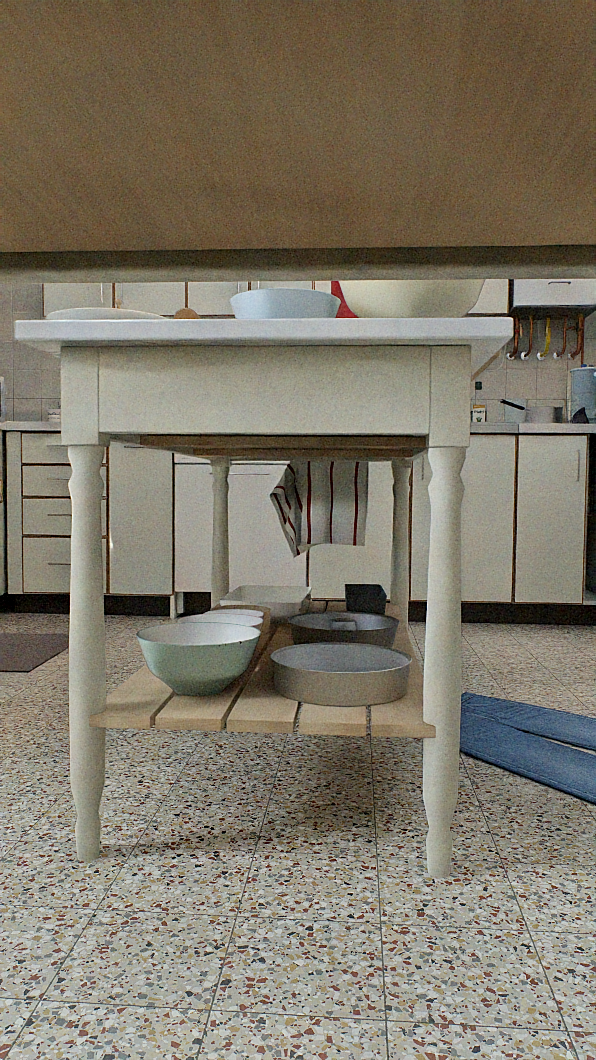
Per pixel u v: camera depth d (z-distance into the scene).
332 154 0.175
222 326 1.141
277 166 0.181
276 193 0.198
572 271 0.244
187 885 1.194
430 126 0.161
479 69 0.139
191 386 1.199
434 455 1.190
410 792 1.567
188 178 0.189
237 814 1.454
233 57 0.135
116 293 3.775
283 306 1.156
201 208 0.209
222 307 3.741
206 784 1.599
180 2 0.120
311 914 1.116
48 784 1.590
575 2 0.119
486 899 1.161
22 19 0.125
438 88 0.145
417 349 1.172
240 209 0.210
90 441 1.215
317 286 3.703
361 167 0.181
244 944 1.041
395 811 1.474
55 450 3.573
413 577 3.484
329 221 0.219
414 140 0.167
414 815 1.457
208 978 0.969
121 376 1.206
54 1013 0.902
